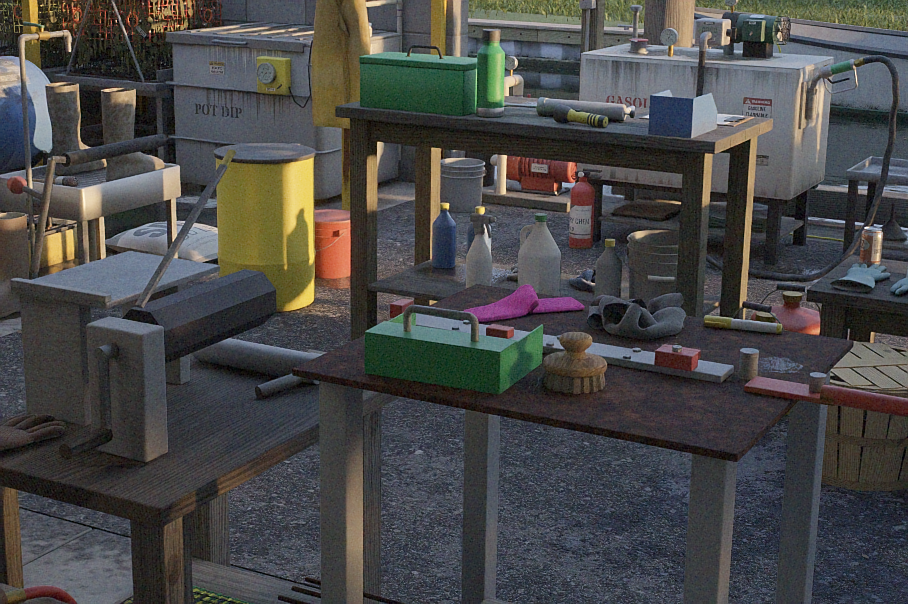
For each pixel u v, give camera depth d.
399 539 3.720
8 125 6.037
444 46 7.967
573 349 2.184
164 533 2.392
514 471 4.169
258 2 8.497
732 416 2.096
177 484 2.426
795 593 2.521
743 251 5.031
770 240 6.525
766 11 18.931
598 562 3.610
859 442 4.015
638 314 2.446
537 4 19.177
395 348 2.226
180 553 2.436
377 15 8.145
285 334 5.416
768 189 6.442
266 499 3.951
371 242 5.232
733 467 2.034
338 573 2.365
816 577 3.549
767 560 3.636
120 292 2.645
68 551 3.624
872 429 3.994
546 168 7.693
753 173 5.007
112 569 3.532
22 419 2.647
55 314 2.654
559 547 3.689
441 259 5.474
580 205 6.728
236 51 7.605
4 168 6.212
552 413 2.096
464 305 2.636
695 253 4.631
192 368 3.011
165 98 8.075
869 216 6.207
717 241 6.978
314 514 3.861
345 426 2.295
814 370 2.305
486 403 2.133
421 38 8.047
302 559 3.601
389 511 3.887
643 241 5.053
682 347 2.288
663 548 3.693
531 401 2.144
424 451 4.307
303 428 2.686
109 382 2.482
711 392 2.196
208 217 7.315
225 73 7.668
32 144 6.203
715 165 6.532
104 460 2.522
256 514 3.855
